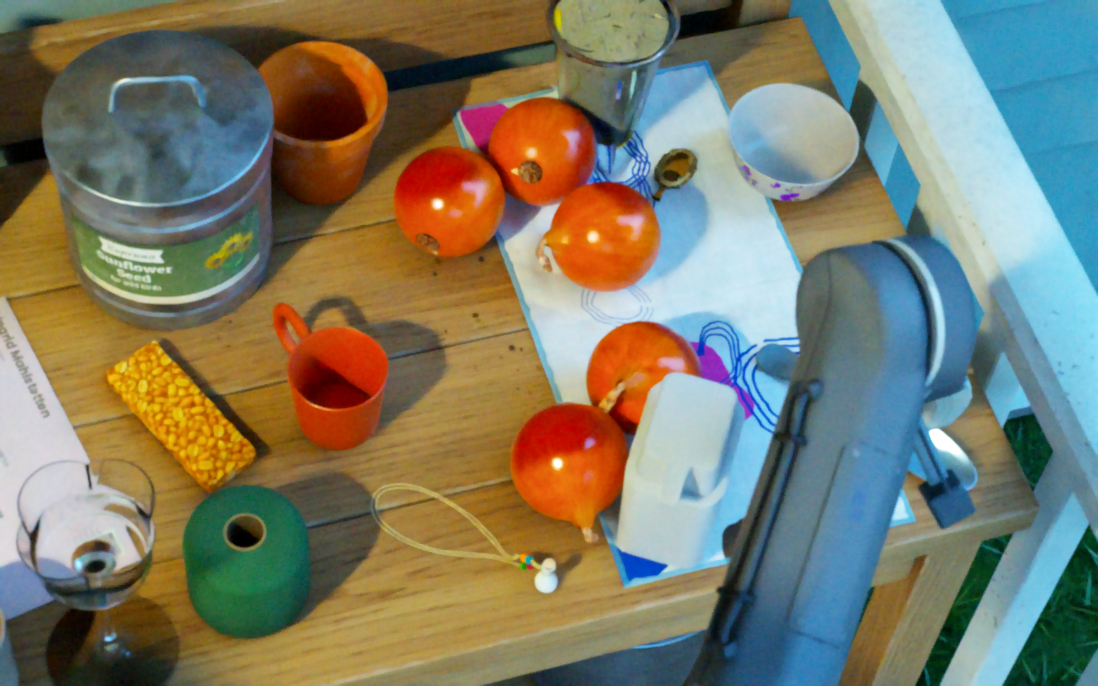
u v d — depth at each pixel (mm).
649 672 2009
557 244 1610
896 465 1241
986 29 2031
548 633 1509
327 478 1560
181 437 1554
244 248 1581
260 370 1605
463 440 1584
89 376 1593
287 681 1473
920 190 1756
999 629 1793
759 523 1244
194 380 1597
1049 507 1652
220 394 1594
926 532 1567
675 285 1668
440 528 1544
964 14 1990
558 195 1660
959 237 1657
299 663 1481
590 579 1529
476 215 1617
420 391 1604
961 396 1426
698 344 1640
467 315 1643
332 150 1610
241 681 1471
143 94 1528
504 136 1651
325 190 1668
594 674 2014
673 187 1715
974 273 1645
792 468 1238
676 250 1686
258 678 1473
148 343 1612
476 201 1615
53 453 1554
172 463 1559
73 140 1510
